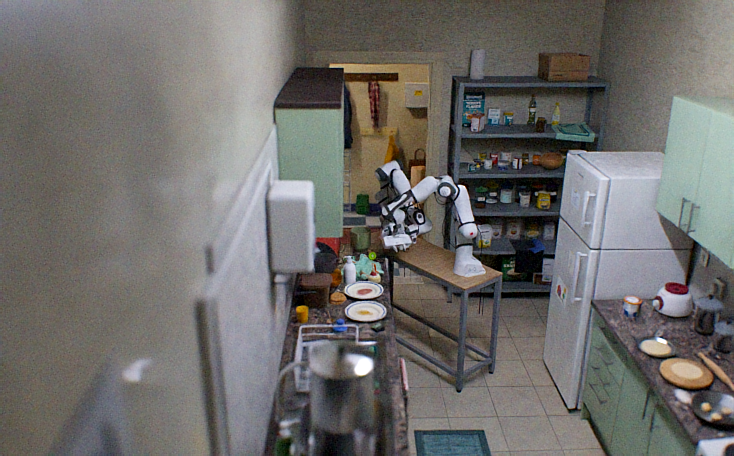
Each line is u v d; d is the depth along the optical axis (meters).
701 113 3.141
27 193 0.709
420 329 5.206
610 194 3.655
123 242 1.018
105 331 0.939
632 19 4.654
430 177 4.117
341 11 5.103
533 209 5.434
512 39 5.236
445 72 5.309
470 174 5.225
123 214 1.019
